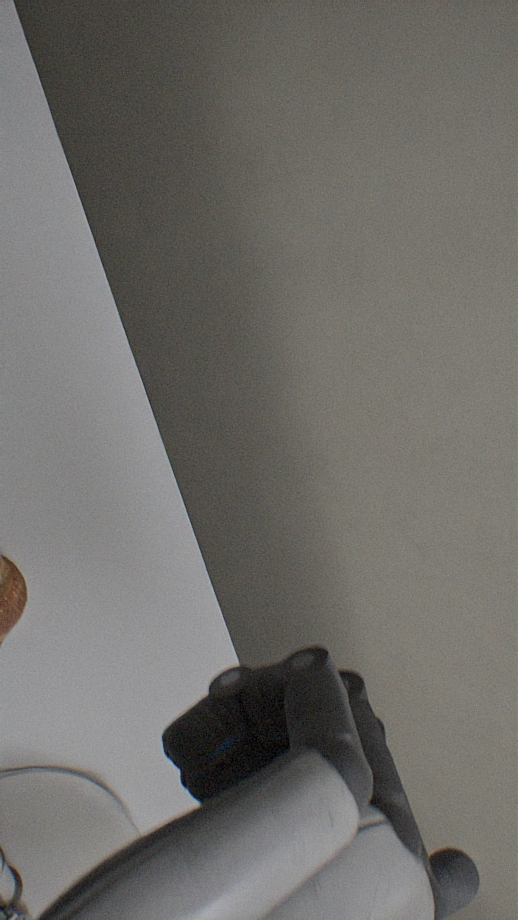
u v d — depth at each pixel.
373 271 0.469
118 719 0.588
